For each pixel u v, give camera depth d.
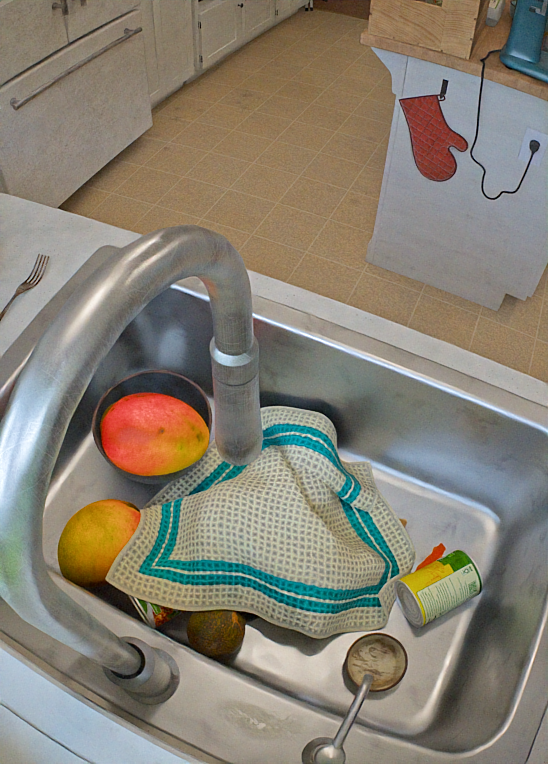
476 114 1.515
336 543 0.735
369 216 2.340
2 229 0.914
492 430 0.748
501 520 0.844
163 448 0.752
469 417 0.751
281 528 0.735
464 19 1.292
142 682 0.426
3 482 0.200
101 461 0.908
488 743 0.478
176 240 0.252
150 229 2.270
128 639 0.445
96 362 0.216
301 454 0.818
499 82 1.378
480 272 1.957
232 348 0.382
